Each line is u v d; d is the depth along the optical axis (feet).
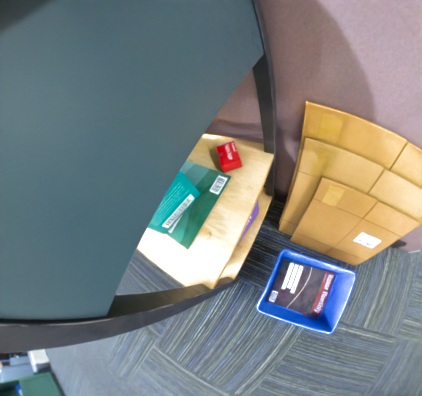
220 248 1.113
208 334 1.975
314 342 1.351
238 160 1.228
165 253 1.248
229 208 1.208
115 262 0.283
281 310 1.710
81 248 0.209
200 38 0.237
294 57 0.567
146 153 0.271
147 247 1.331
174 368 1.802
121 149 0.226
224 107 1.287
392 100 0.345
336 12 0.197
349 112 0.644
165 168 0.326
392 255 1.277
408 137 0.396
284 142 1.308
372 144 0.645
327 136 0.877
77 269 0.206
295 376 1.161
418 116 0.257
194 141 0.372
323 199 1.264
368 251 1.221
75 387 1.776
